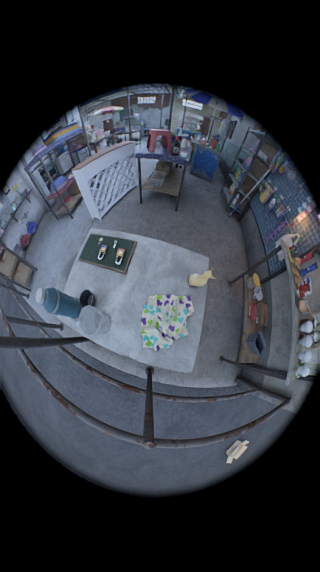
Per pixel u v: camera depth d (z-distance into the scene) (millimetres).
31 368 211
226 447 589
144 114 2259
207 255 1322
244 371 909
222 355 1035
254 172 850
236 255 1372
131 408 854
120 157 916
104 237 650
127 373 963
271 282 819
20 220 869
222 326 1117
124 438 196
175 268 632
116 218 1404
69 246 1273
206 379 966
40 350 877
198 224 1448
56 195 930
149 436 223
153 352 521
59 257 1226
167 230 1377
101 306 560
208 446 651
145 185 1303
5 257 462
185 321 542
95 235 653
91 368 580
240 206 1506
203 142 1116
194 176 1914
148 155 784
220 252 1353
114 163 945
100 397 855
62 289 1119
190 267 639
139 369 979
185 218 1459
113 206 1473
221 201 1710
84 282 586
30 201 939
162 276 616
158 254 648
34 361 805
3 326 754
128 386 571
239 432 185
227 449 566
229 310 1165
